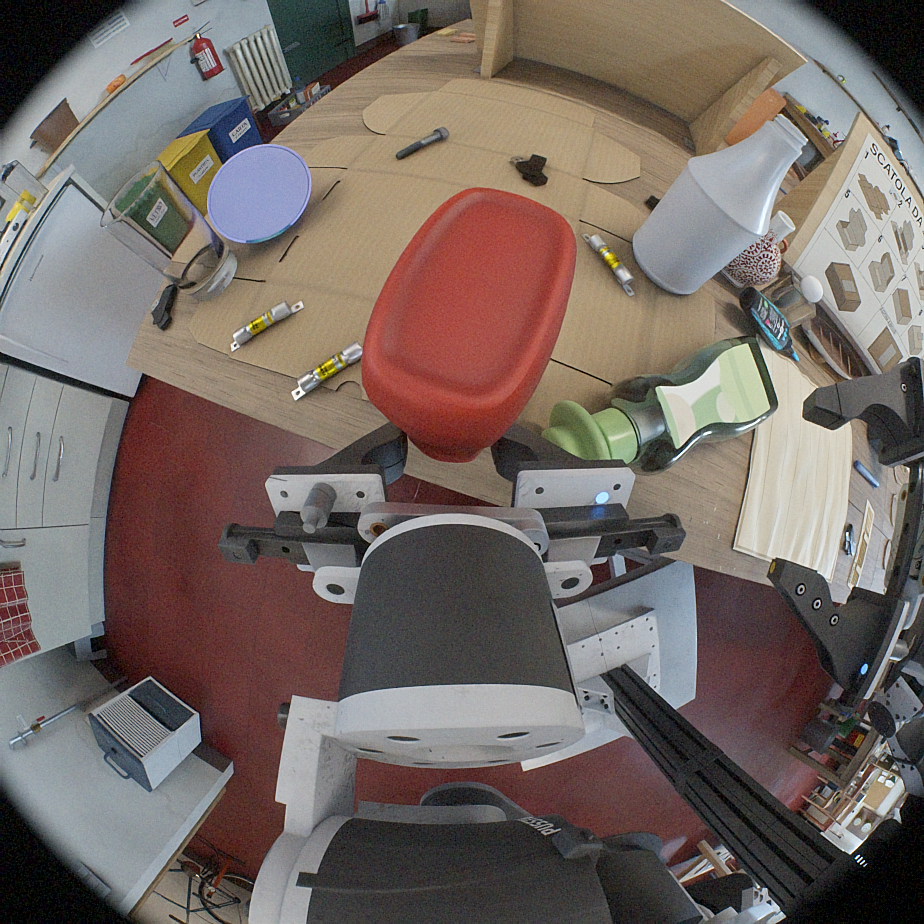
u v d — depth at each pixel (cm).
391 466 16.2
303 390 22.8
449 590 6.7
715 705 102.6
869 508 27.3
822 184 14.5
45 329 38.2
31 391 39.7
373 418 24.3
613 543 11.6
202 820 54.1
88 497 77.5
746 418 20.8
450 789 6.0
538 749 5.9
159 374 23.4
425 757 6.1
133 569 93.2
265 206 20.9
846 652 5.6
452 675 5.0
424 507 9.7
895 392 5.7
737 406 20.7
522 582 7.4
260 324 22.9
